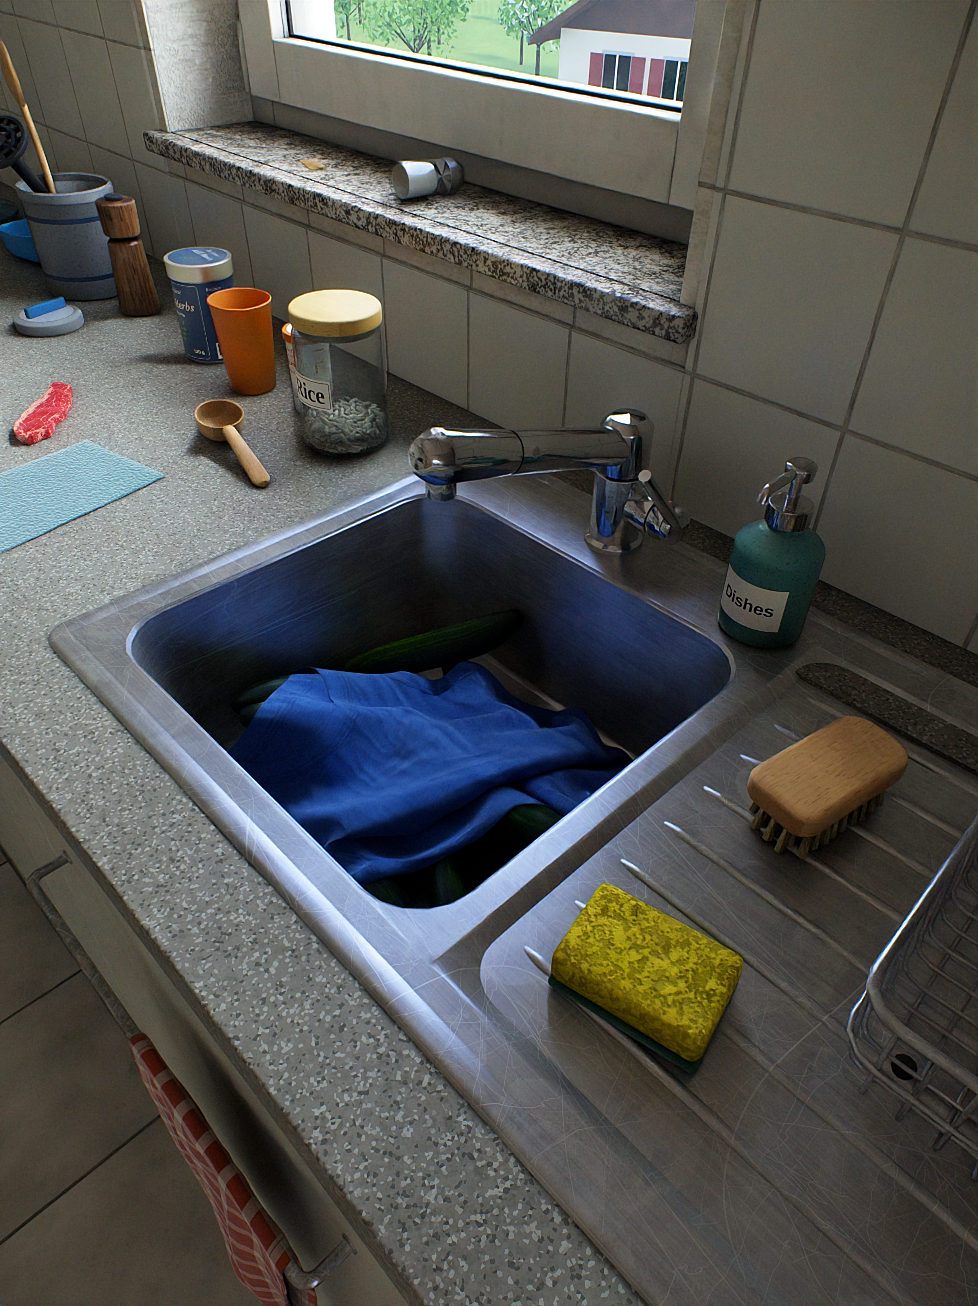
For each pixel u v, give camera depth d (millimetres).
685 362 819
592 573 816
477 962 518
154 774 619
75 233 1251
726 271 745
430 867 729
